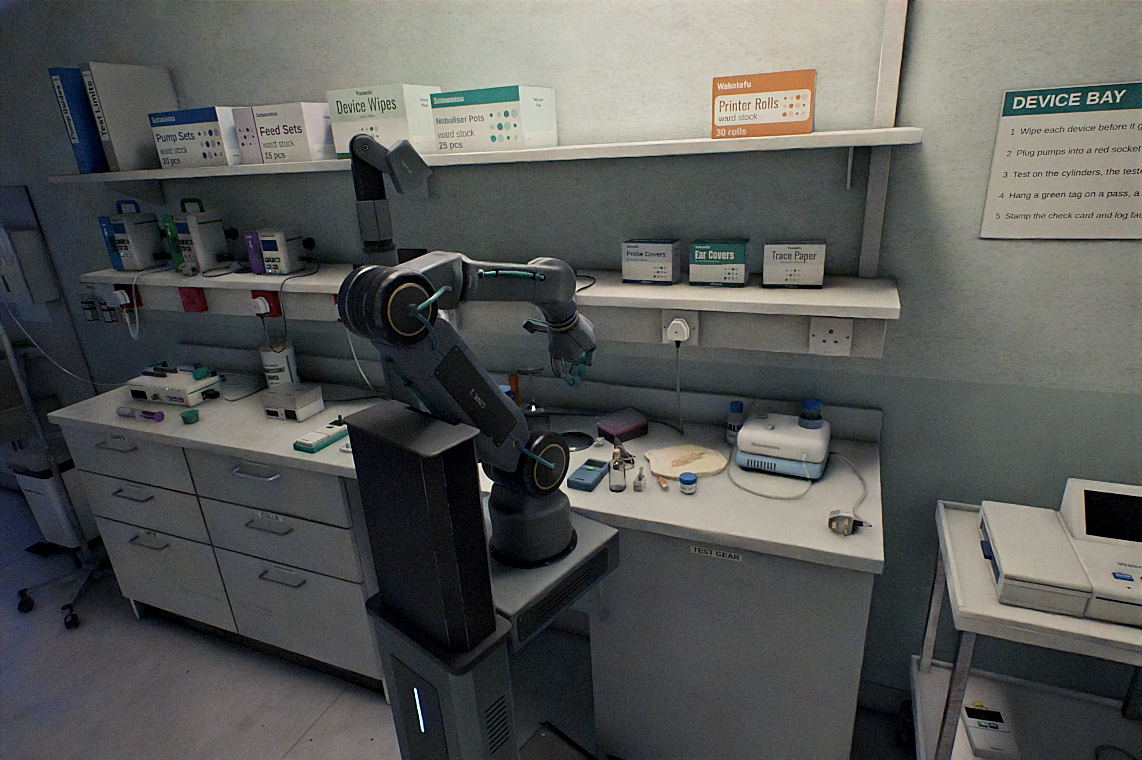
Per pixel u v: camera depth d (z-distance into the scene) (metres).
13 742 2.049
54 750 2.012
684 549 1.423
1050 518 1.394
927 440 1.644
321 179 2.089
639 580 1.501
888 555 1.791
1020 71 1.319
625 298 1.505
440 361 0.900
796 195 1.562
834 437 1.714
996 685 1.675
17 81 2.481
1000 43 1.316
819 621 1.355
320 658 2.131
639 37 1.574
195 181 2.305
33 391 3.200
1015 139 1.356
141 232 2.250
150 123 1.976
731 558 1.384
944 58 1.359
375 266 0.857
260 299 1.969
